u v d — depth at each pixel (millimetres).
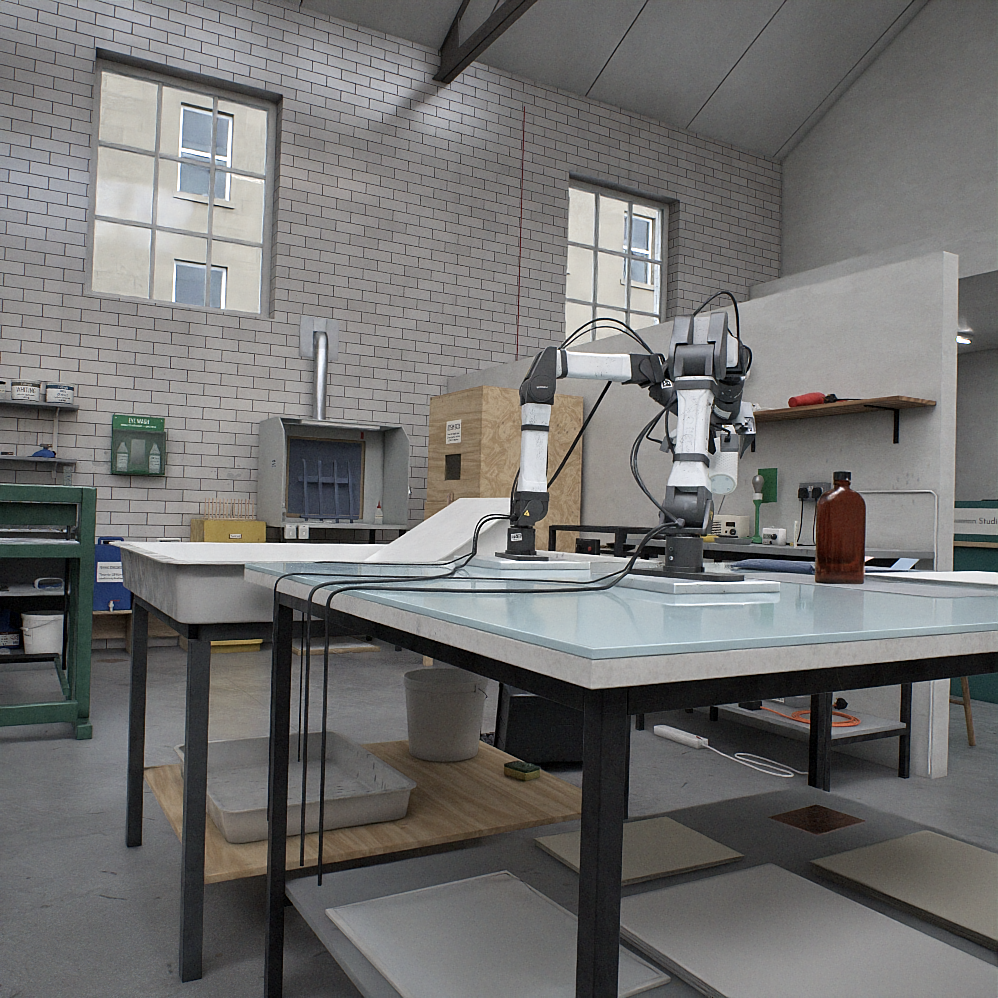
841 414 3906
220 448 6397
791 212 9166
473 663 1051
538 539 5395
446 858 1929
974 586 1708
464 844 2658
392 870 1854
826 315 4004
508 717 3330
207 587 1814
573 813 2317
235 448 6451
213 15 6357
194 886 1834
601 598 1241
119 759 3419
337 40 6830
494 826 2201
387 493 6660
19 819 2729
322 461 6518
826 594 1428
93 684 4820
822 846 2061
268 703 4502
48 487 3741
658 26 7510
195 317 6306
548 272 7814
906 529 3618
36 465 5798
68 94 5882
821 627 966
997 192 7254
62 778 3155
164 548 2652
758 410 4127
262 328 6548
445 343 7307
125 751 3534
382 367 7028
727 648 843
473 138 7434
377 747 2909
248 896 2248
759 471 4203
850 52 8187
